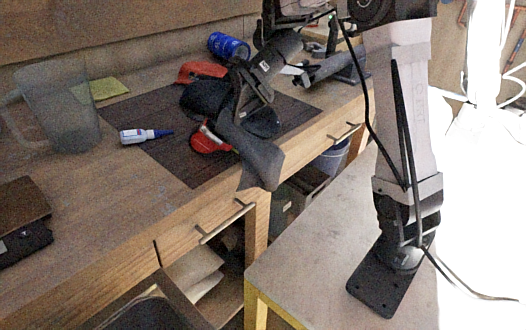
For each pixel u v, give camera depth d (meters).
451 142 0.756
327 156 1.784
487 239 0.522
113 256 0.472
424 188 0.389
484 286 0.452
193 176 0.602
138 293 0.450
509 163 0.695
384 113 0.398
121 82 0.932
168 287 0.459
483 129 0.810
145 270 0.576
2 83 0.778
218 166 0.629
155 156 0.648
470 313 0.420
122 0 0.885
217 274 1.126
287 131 0.744
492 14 0.636
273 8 0.551
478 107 0.737
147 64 1.044
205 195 0.575
